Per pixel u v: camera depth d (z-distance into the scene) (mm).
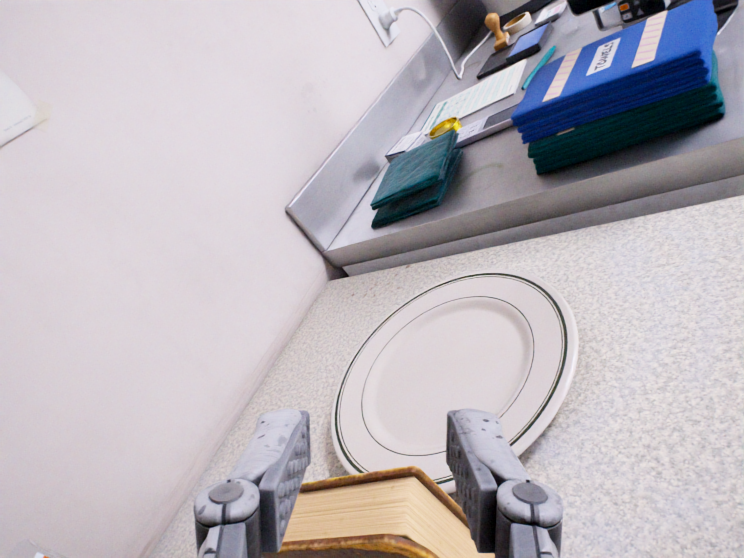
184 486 584
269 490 90
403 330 541
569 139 516
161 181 615
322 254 804
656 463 300
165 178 620
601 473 315
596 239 485
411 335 535
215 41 706
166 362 589
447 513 196
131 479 541
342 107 895
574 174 522
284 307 733
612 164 493
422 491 187
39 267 503
